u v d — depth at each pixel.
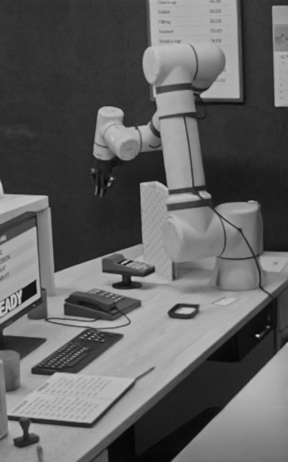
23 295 3.872
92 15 5.003
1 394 3.075
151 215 4.630
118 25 4.968
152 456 3.668
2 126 5.283
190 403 4.662
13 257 3.795
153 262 4.670
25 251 3.877
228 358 4.068
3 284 3.734
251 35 4.757
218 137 4.905
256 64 4.775
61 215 5.264
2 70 5.223
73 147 5.170
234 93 4.817
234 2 4.734
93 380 3.448
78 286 4.501
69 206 5.239
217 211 4.348
